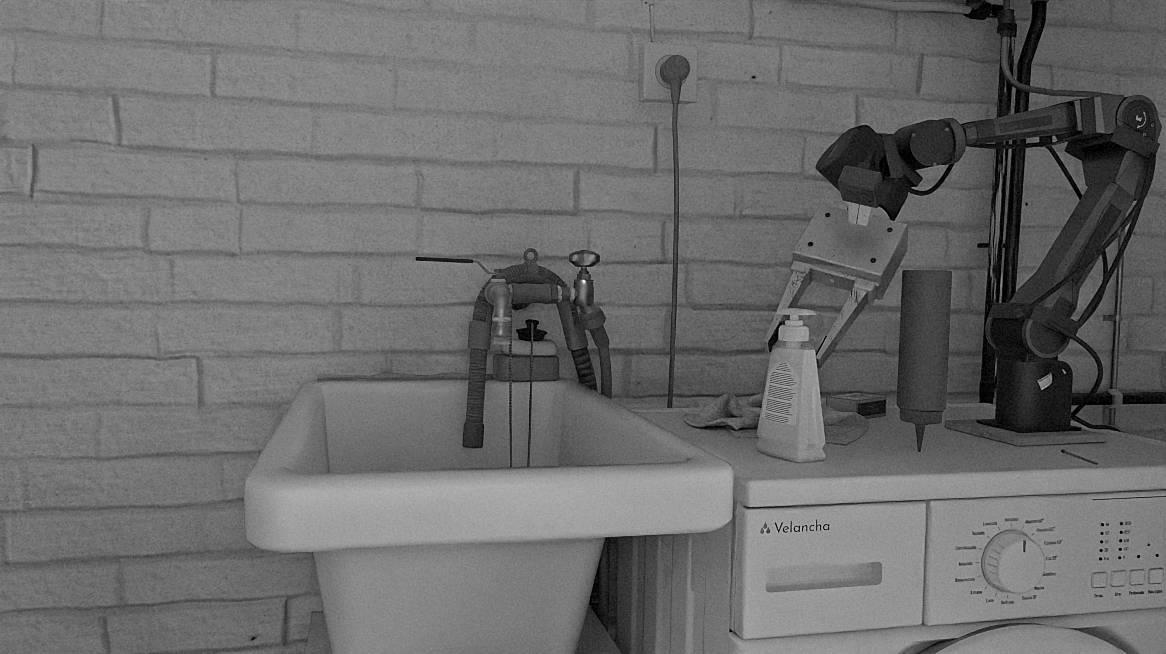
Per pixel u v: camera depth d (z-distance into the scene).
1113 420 1.628
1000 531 0.932
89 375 1.264
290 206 1.311
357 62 1.315
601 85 1.397
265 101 1.292
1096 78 1.600
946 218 1.543
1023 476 0.928
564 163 1.392
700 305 1.455
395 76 1.329
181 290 1.283
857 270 1.015
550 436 1.326
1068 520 0.950
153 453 1.288
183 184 1.273
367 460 1.273
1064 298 1.108
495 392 1.314
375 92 1.324
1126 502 0.965
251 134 1.287
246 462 1.317
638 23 1.402
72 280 1.248
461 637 1.052
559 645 1.086
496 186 1.369
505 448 1.317
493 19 1.354
